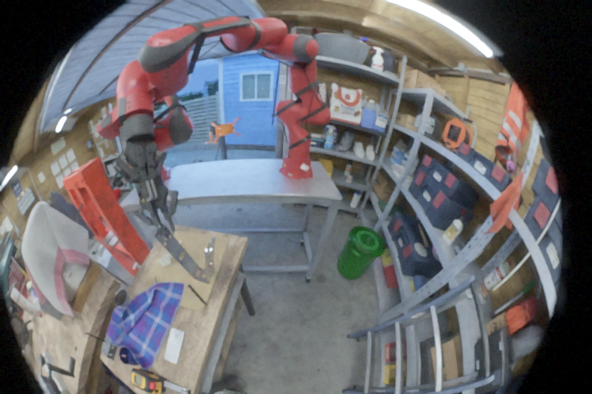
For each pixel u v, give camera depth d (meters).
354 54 0.658
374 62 0.662
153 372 0.224
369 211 1.858
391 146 1.530
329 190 0.740
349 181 1.642
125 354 0.224
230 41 0.173
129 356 0.232
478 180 0.317
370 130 1.152
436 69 0.438
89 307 0.242
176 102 0.281
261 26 0.154
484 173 0.283
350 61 0.731
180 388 0.215
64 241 0.172
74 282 0.214
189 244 0.512
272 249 1.540
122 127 0.156
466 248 0.408
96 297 0.274
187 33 0.082
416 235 0.978
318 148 1.427
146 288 0.382
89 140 1.545
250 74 2.135
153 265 0.440
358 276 1.294
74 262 0.222
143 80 0.136
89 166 0.289
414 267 0.859
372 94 1.143
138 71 0.114
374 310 1.145
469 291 0.368
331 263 1.462
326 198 0.715
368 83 1.058
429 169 0.715
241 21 0.113
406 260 0.928
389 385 0.664
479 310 0.240
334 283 1.322
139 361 0.222
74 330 0.162
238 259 0.492
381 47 0.638
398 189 1.089
